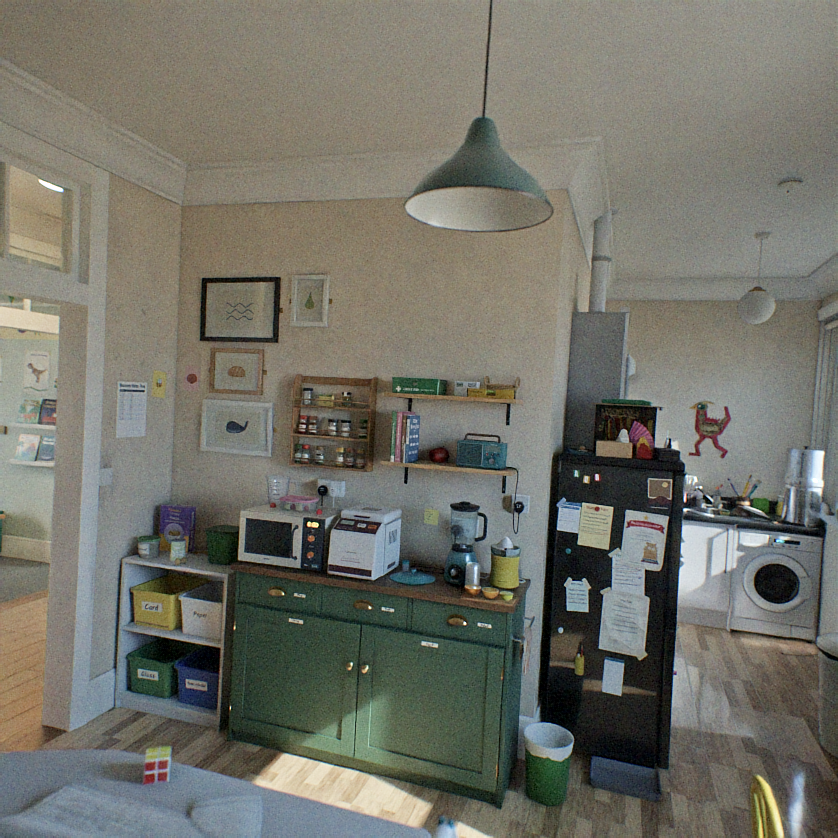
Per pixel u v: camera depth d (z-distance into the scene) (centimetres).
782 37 209.7
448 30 213.4
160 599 340.5
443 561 329.5
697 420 587.0
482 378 321.7
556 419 335.5
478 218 163.1
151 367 359.0
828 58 220.8
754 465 574.0
